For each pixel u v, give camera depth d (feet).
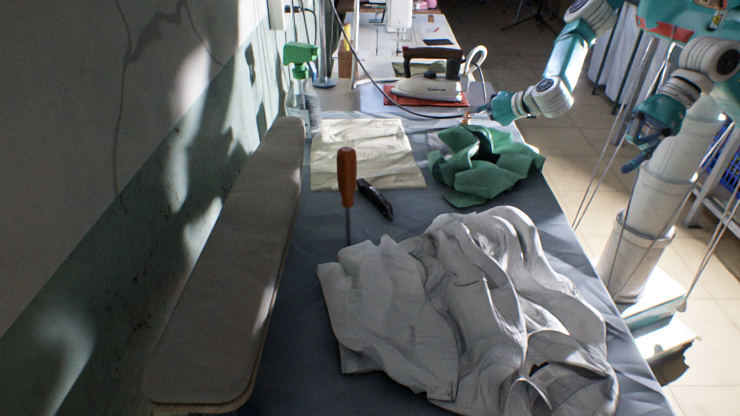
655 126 2.594
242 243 1.887
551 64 3.402
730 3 3.109
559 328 2.065
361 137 3.717
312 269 2.465
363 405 1.837
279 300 2.278
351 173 2.185
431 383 1.828
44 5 1.211
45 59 1.218
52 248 1.255
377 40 6.985
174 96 2.007
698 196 7.204
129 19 1.631
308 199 2.998
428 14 8.418
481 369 1.857
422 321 1.815
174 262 2.032
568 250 2.657
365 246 2.215
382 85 4.791
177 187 2.052
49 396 1.250
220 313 1.583
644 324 5.163
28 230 1.166
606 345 2.115
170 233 1.988
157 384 1.356
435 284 1.921
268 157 2.467
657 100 2.569
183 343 1.477
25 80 1.149
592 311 2.201
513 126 3.988
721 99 2.677
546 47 15.416
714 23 3.377
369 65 6.046
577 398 1.858
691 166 4.033
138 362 1.729
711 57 2.416
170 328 1.524
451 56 4.294
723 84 2.547
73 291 1.346
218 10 2.549
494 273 1.953
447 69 4.362
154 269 1.846
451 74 4.380
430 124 3.972
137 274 1.712
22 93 1.140
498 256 2.159
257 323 1.559
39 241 1.205
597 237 7.179
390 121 3.972
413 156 3.481
